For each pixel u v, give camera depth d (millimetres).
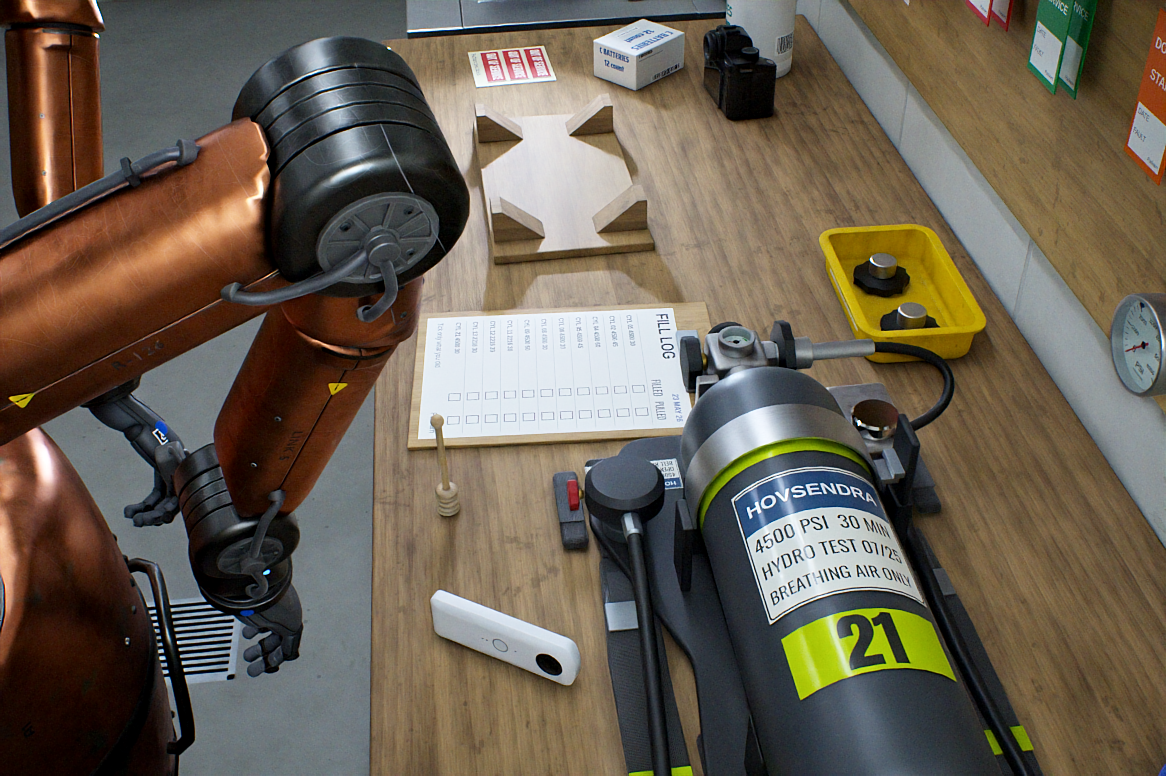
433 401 1273
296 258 567
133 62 4205
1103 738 941
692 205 1582
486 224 1554
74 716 827
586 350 1337
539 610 1055
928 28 1502
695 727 958
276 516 780
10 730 773
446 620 1012
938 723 750
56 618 802
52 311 556
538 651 977
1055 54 1113
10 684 758
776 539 882
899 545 896
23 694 774
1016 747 909
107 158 3656
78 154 996
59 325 559
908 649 794
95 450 2617
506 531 1130
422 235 586
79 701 829
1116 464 1184
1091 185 1145
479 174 1656
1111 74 1090
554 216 1543
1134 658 1001
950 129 1464
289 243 557
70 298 556
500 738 954
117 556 912
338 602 2271
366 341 657
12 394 578
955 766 729
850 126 1748
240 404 711
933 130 1570
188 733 967
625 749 932
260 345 687
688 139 1724
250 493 747
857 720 754
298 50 574
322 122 552
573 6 2170
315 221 552
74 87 988
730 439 969
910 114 1645
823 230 1529
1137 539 1106
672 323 1373
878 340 1292
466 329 1371
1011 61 1286
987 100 1354
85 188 563
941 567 1072
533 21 2120
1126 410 1157
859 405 1127
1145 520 1125
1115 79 1084
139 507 1101
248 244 562
